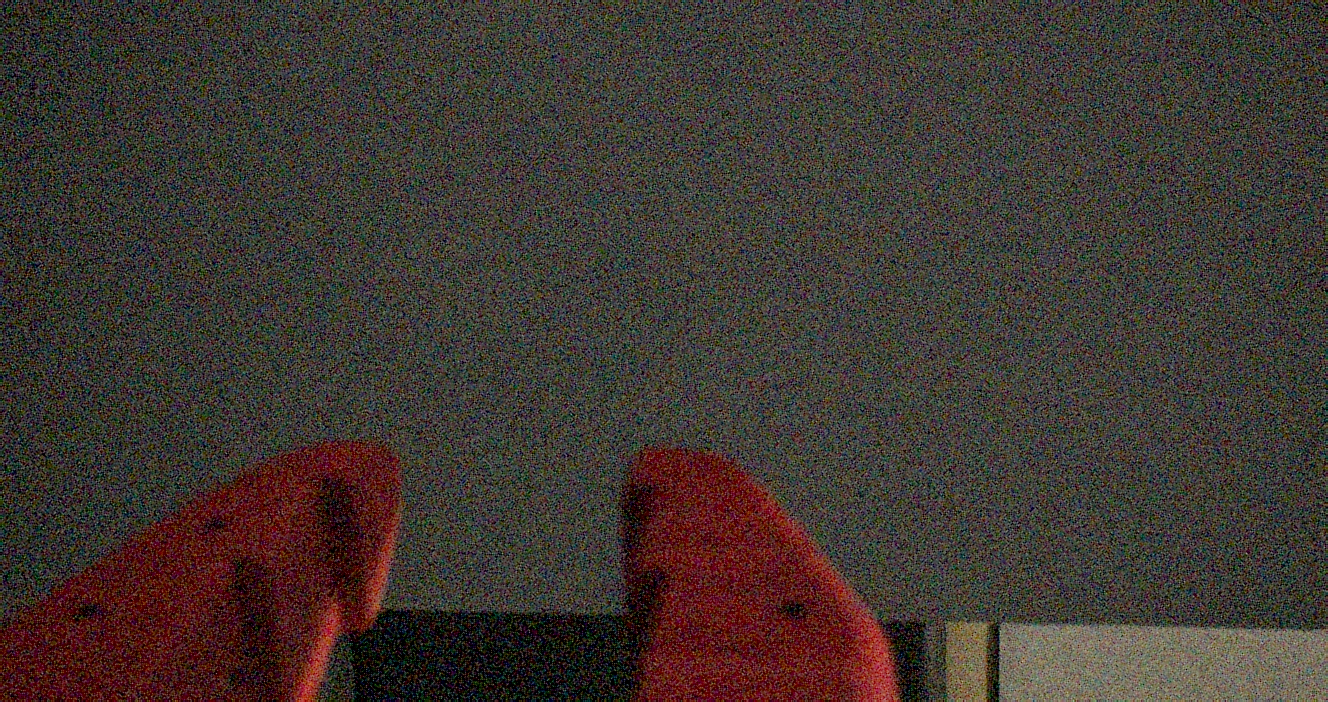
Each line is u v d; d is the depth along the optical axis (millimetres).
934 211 185
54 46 193
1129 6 176
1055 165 181
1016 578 195
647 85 185
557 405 197
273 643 106
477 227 192
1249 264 181
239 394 202
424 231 193
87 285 201
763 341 191
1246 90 177
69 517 210
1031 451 191
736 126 185
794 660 93
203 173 195
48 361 204
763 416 194
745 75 183
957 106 181
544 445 198
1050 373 188
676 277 191
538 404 197
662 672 93
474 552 204
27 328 203
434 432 200
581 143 188
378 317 197
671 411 195
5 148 197
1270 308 182
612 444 197
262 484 112
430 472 201
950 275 186
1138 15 176
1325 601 191
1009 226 184
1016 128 181
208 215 196
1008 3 177
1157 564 192
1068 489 191
